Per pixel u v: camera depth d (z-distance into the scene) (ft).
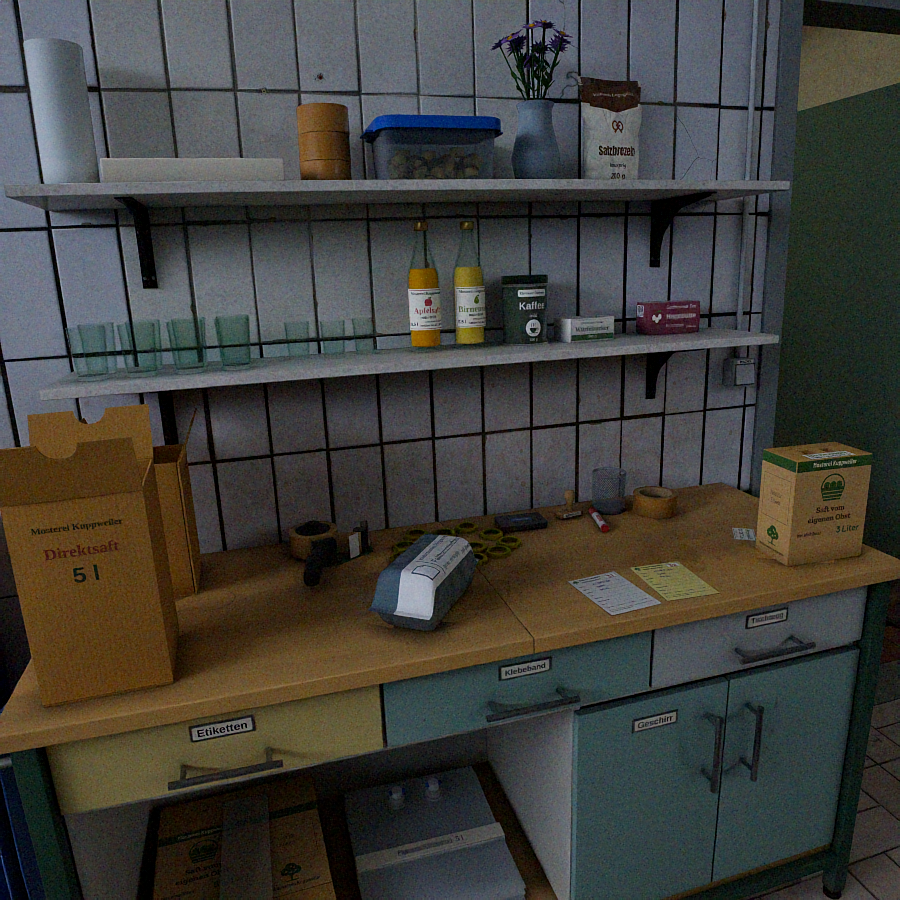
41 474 2.931
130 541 3.173
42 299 4.398
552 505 5.800
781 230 5.767
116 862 4.084
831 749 4.774
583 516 5.445
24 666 4.891
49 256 4.354
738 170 5.572
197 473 4.925
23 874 3.541
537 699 3.954
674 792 4.436
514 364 5.413
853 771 4.812
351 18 4.525
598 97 4.854
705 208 5.565
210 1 4.277
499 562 4.659
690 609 3.950
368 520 5.371
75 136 3.896
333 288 4.896
